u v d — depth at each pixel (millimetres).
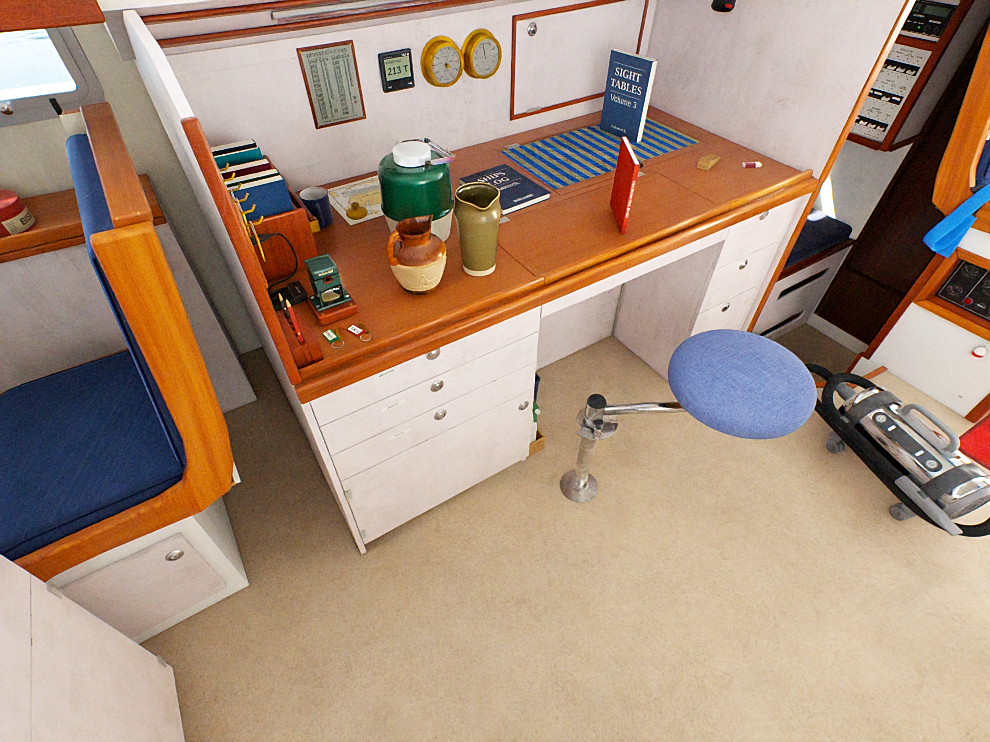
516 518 1859
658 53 2143
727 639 1588
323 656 1559
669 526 1837
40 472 1310
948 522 1669
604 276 1482
